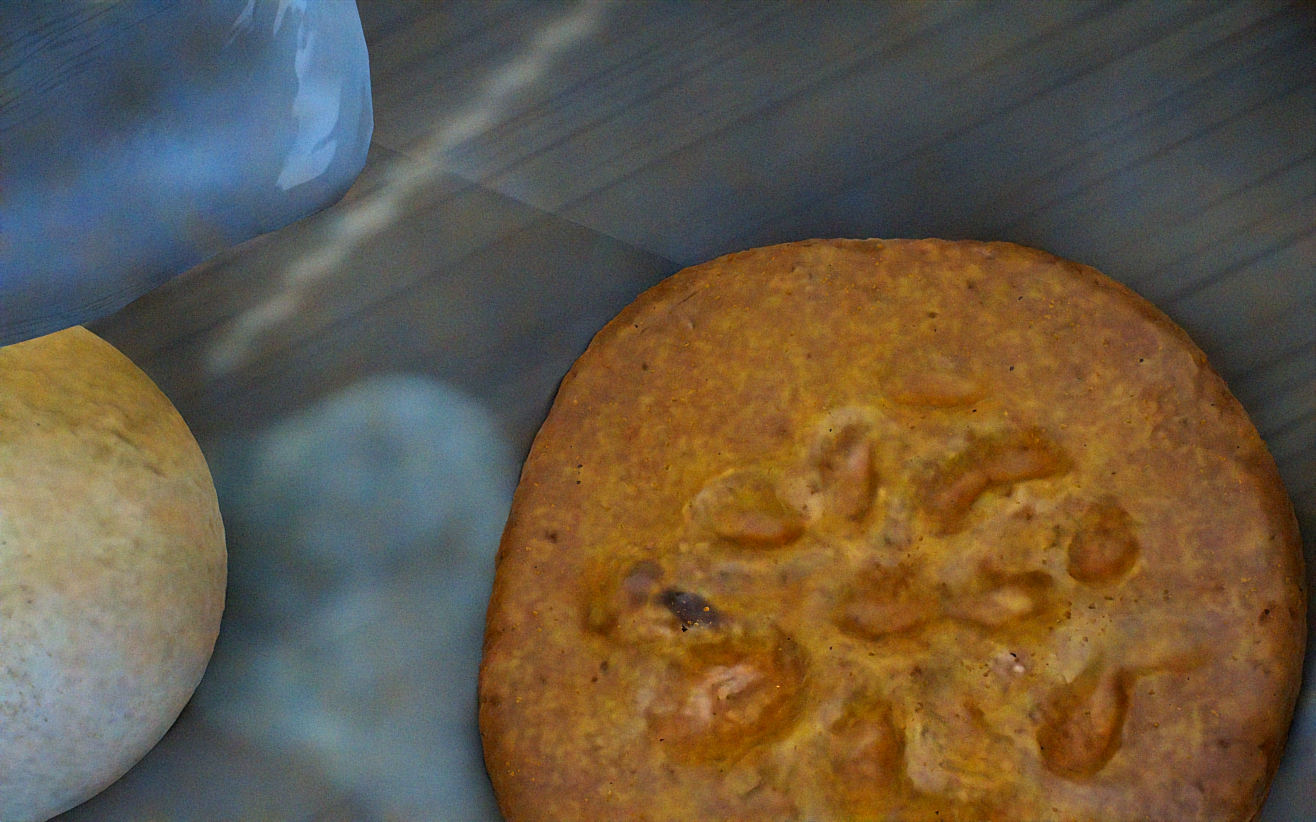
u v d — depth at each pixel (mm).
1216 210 169
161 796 171
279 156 60
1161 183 169
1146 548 157
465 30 180
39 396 152
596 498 164
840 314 164
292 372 176
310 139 61
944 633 157
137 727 156
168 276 65
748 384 163
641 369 166
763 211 173
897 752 156
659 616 159
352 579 172
